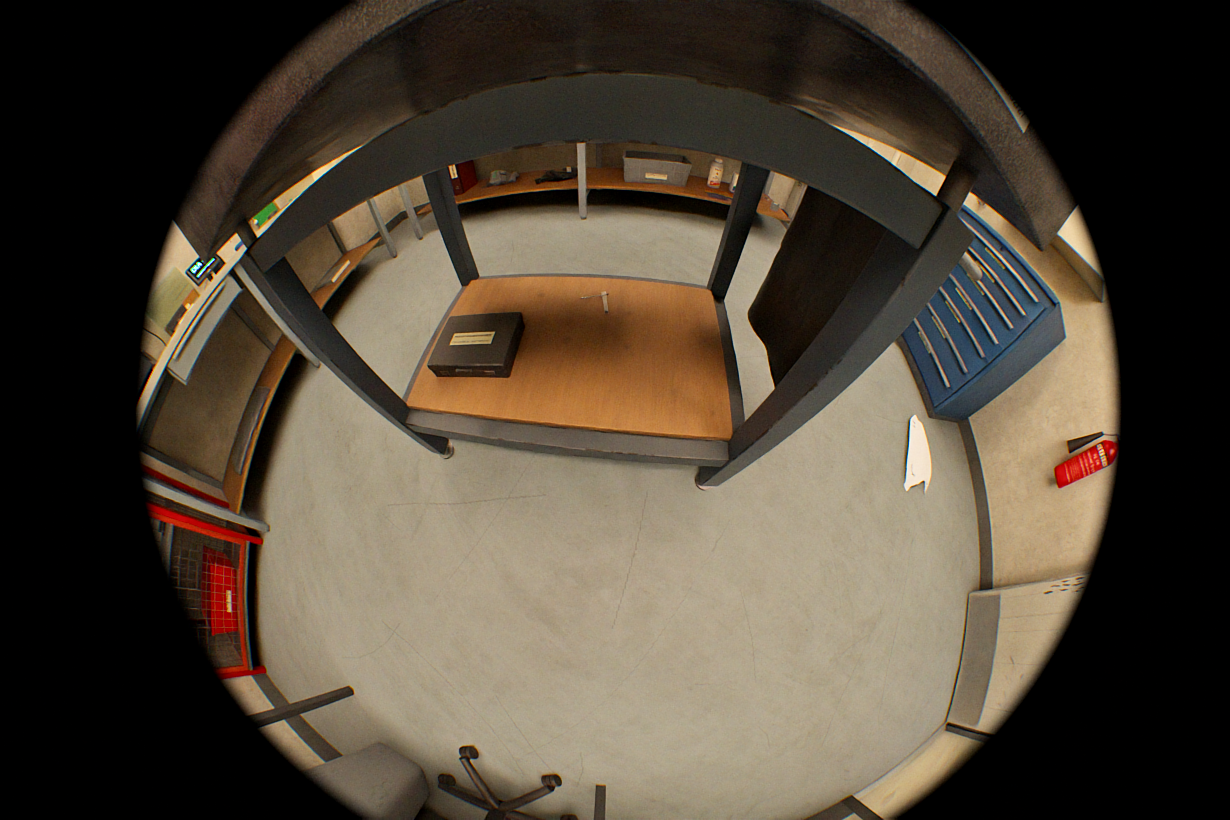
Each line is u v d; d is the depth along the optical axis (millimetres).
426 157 88
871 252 251
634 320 647
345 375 317
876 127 88
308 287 901
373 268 1275
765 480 739
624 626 544
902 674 307
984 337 456
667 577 611
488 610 531
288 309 161
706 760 290
